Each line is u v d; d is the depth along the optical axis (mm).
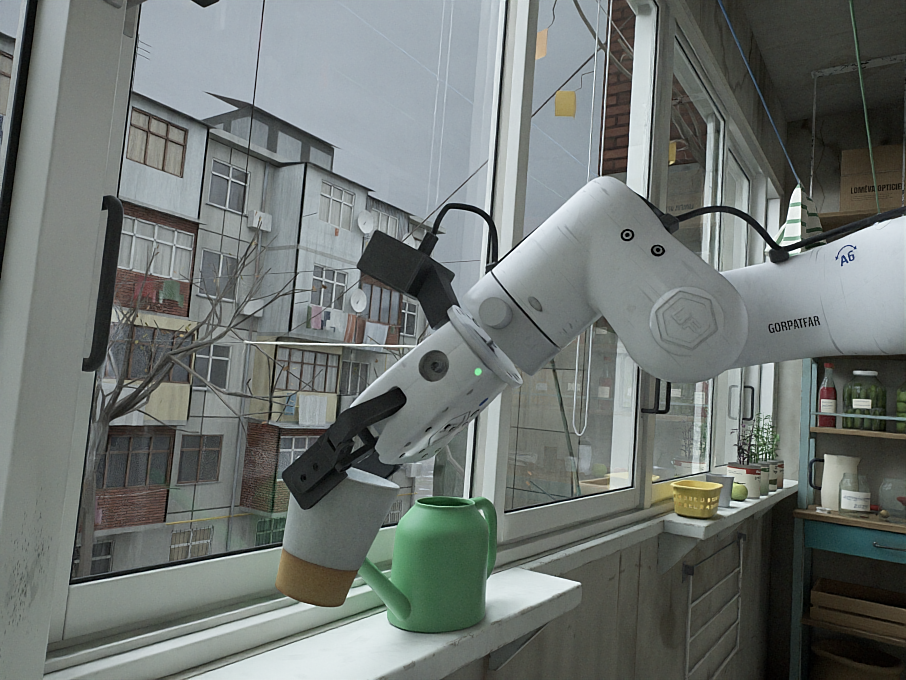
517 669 1012
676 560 1550
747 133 2414
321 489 450
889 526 2402
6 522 446
